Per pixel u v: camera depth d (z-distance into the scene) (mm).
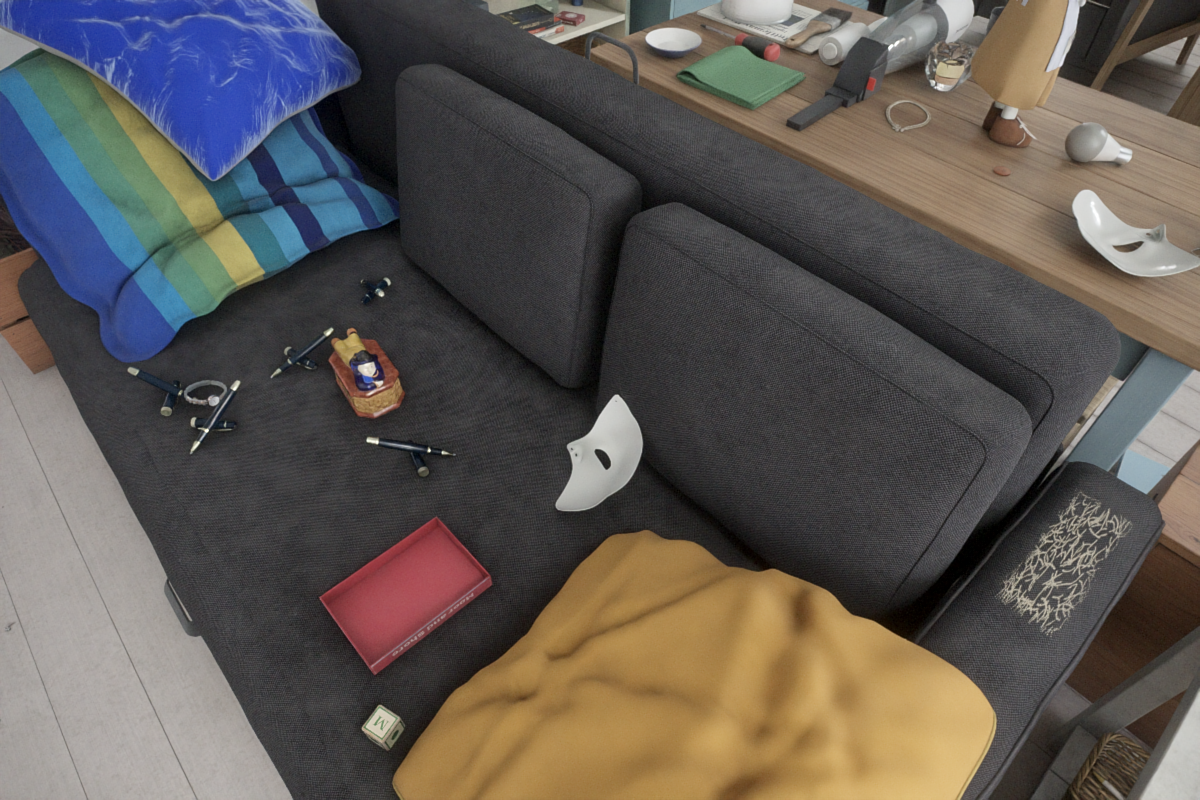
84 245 1306
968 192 1087
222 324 1379
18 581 1485
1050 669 753
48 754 1260
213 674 1359
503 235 1167
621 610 814
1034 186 1100
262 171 1447
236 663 948
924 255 856
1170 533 1047
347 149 1909
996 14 1334
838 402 805
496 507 1103
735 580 791
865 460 805
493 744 727
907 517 797
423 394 1257
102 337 1334
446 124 1177
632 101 1107
